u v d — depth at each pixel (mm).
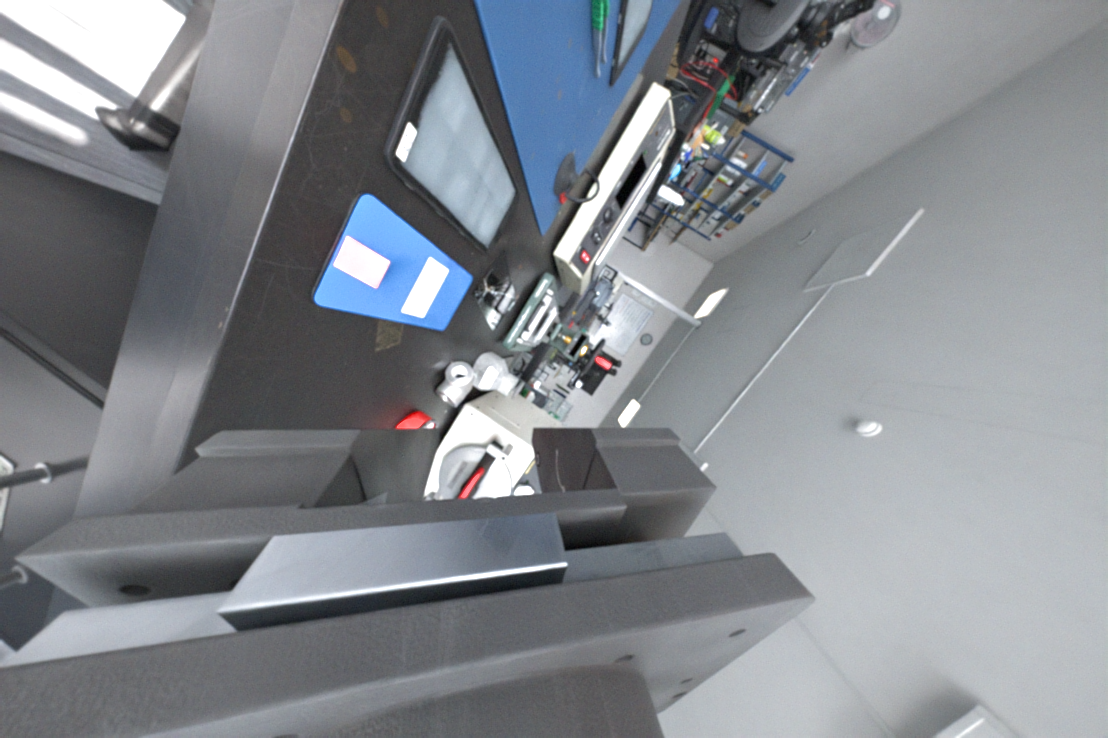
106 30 380
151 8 398
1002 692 784
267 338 131
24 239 250
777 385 2278
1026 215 1413
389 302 187
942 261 1660
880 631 1044
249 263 108
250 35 98
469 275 262
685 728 1427
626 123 417
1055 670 740
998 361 1189
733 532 1844
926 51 2066
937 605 965
